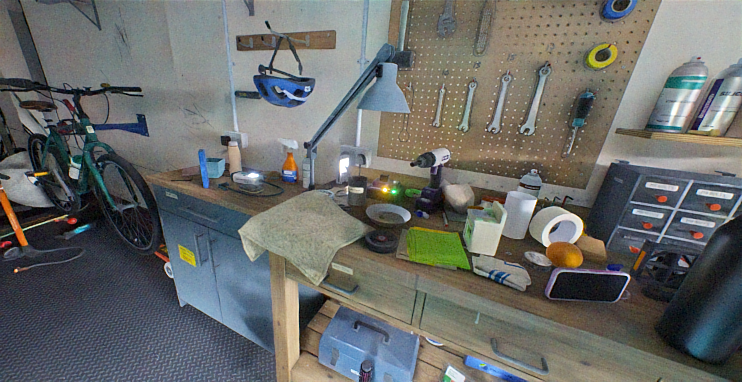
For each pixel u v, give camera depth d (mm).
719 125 607
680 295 411
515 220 723
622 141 768
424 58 916
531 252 637
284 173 1193
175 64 1545
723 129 608
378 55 574
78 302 1457
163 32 1511
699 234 601
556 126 806
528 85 808
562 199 877
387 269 581
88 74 2028
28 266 1708
